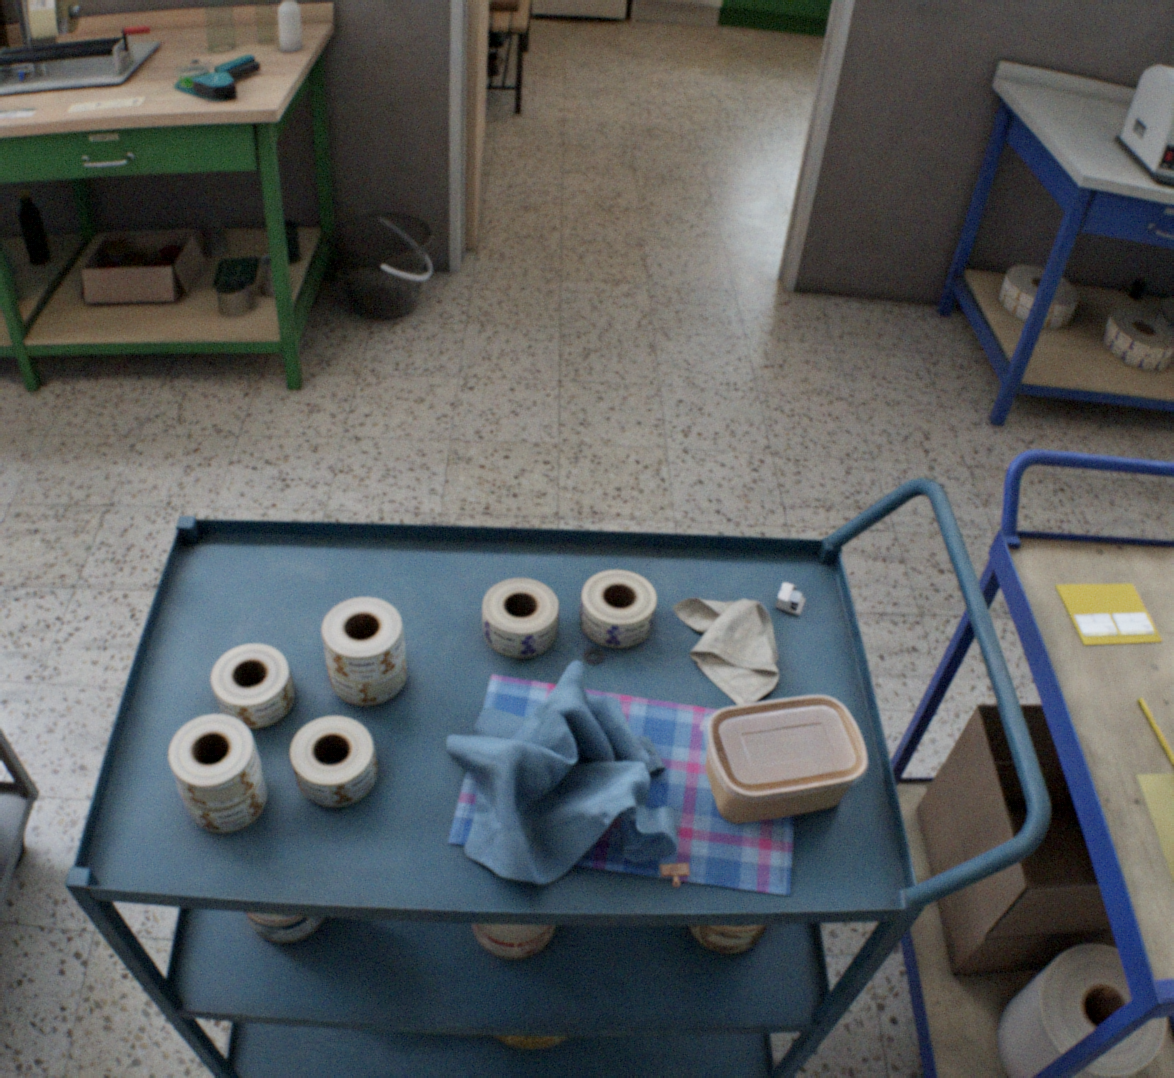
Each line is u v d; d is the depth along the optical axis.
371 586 1.335
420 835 1.102
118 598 2.391
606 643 1.296
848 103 3.051
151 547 2.513
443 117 3.056
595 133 4.413
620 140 4.379
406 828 1.106
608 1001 1.354
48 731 2.118
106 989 1.753
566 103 4.646
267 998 1.306
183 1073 1.670
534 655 1.280
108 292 2.865
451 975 1.359
